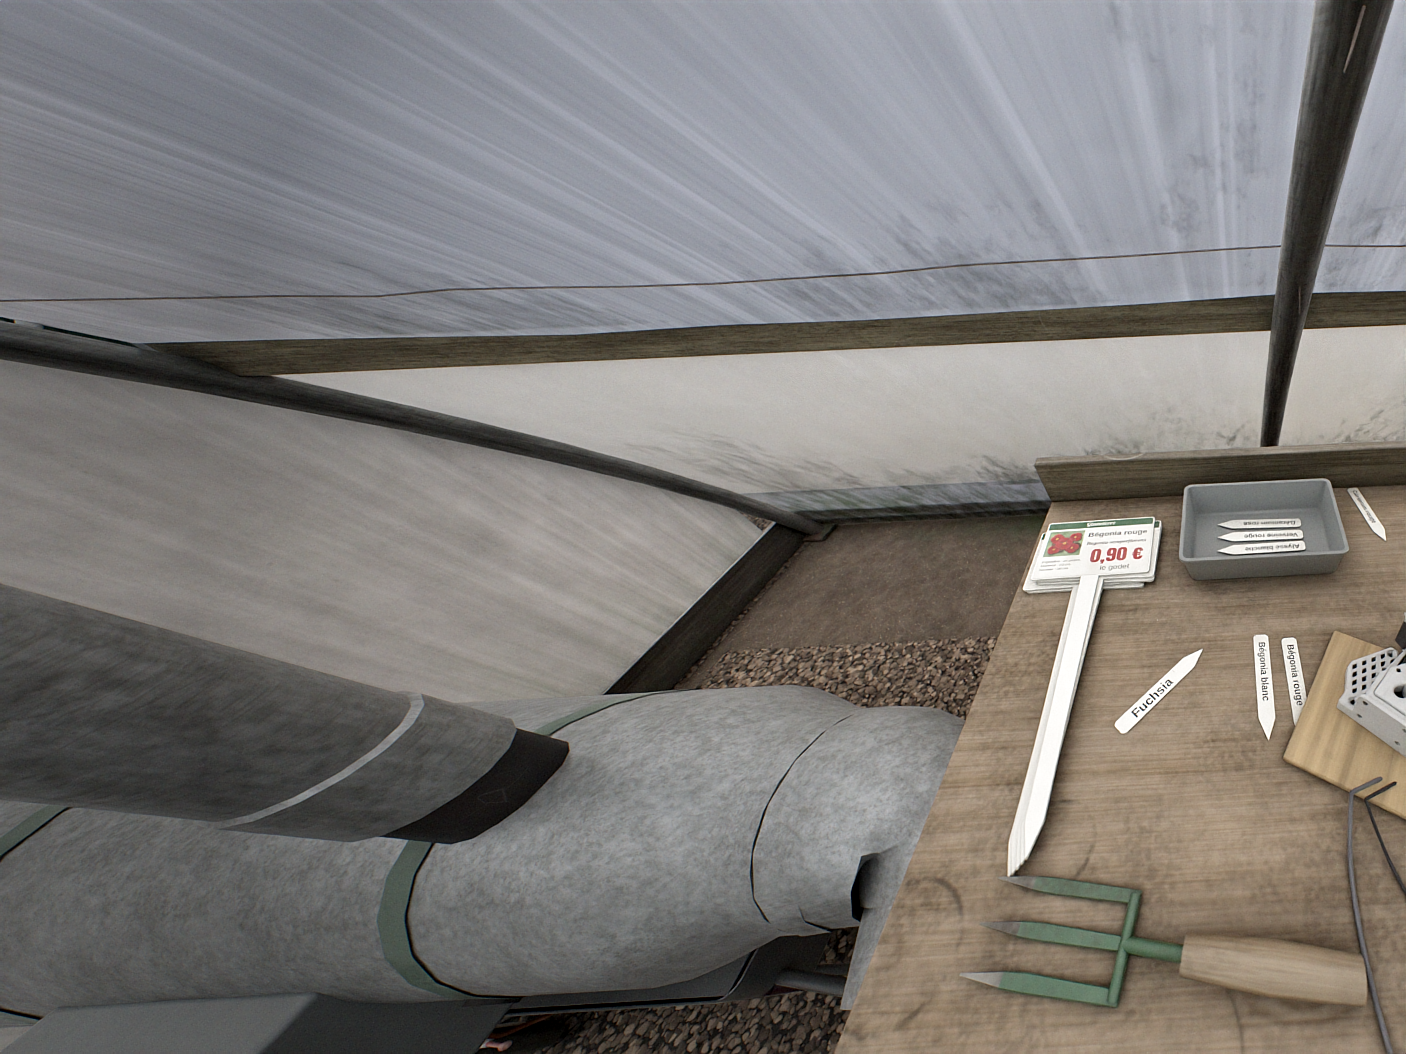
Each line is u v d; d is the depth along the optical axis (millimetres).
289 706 387
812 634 1529
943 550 1794
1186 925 321
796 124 414
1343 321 804
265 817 388
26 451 667
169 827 504
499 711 634
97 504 707
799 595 1651
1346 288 740
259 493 825
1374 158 497
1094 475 620
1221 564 514
